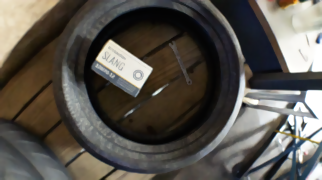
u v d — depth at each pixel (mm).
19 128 193
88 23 224
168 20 370
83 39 226
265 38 563
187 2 306
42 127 257
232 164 1479
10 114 209
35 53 260
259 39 592
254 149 1609
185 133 412
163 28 395
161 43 394
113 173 334
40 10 177
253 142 1597
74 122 209
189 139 320
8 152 121
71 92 214
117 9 255
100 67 218
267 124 1689
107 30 311
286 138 1885
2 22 111
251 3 459
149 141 359
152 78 384
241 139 1520
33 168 157
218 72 453
